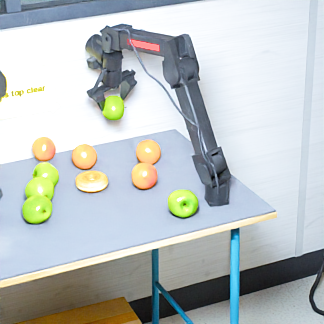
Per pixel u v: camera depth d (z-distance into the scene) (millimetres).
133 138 2736
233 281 2359
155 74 2754
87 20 2591
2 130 2613
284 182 3138
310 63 2983
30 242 2163
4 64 2537
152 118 2811
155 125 2826
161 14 2683
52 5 2577
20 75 2566
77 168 2547
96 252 2109
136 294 3056
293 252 3286
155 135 2752
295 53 2944
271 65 2923
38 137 2670
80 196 2383
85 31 2602
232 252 2325
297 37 2923
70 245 2144
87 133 2735
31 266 2060
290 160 3111
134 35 2326
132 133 2802
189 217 2255
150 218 2257
